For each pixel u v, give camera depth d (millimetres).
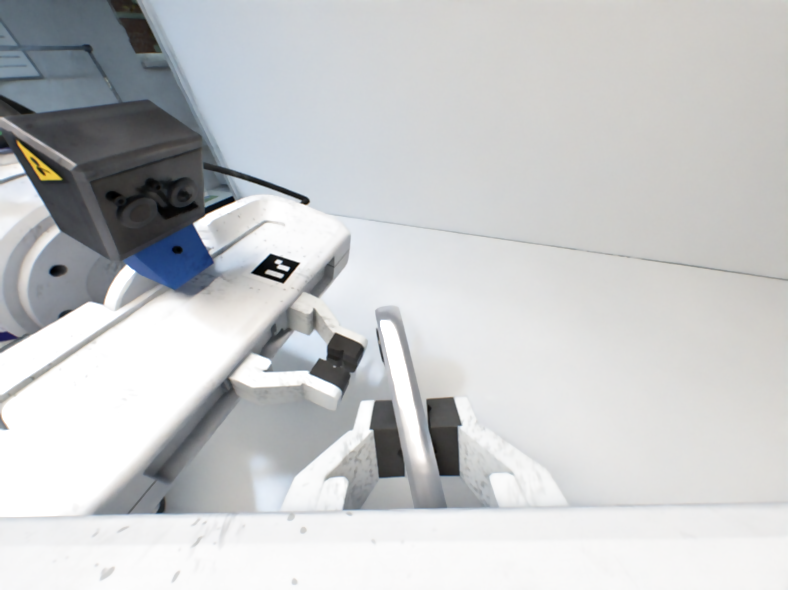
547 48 363
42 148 70
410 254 550
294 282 149
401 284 476
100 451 84
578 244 492
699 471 229
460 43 404
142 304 123
